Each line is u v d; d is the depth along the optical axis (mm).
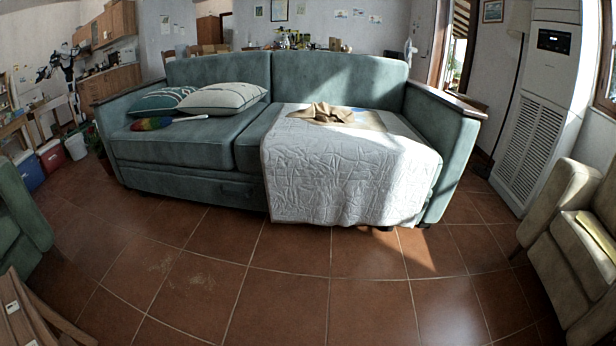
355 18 3608
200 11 5208
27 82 1215
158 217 926
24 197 325
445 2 2128
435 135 798
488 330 438
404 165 691
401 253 811
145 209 963
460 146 656
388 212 806
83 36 2227
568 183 363
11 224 235
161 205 1006
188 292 622
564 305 242
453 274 687
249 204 915
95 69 2757
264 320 574
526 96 832
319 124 878
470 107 633
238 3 3633
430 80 2878
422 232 908
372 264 772
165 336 460
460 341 442
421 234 898
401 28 3550
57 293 392
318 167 707
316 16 3691
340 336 532
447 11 2194
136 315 488
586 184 319
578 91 401
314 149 692
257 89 1073
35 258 345
